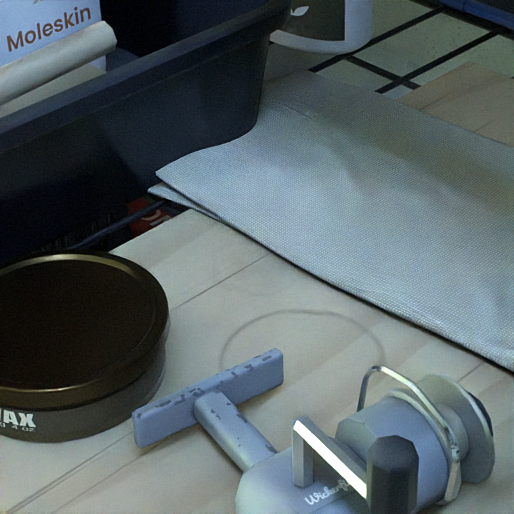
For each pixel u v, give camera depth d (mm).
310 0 790
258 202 653
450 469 455
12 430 525
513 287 591
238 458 487
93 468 514
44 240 644
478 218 639
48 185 624
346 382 550
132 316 543
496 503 490
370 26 812
